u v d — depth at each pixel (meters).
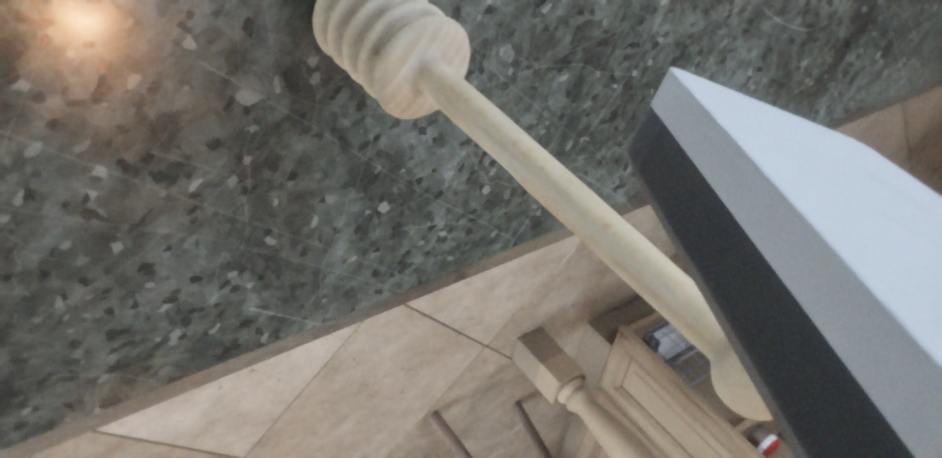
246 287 0.203
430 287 0.259
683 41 0.251
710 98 0.062
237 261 0.197
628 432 2.077
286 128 0.182
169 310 0.193
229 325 0.207
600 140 0.255
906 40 0.342
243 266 0.199
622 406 2.435
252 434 1.817
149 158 0.167
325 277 0.218
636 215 2.249
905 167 3.281
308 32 0.171
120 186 0.166
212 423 1.717
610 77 0.240
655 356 2.273
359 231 0.215
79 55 0.146
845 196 0.052
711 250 0.052
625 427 2.091
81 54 0.147
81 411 0.195
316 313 0.224
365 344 1.869
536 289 2.167
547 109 0.231
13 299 0.167
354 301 0.231
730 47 0.268
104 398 0.197
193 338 0.203
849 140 0.072
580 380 2.186
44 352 0.179
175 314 0.195
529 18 0.207
